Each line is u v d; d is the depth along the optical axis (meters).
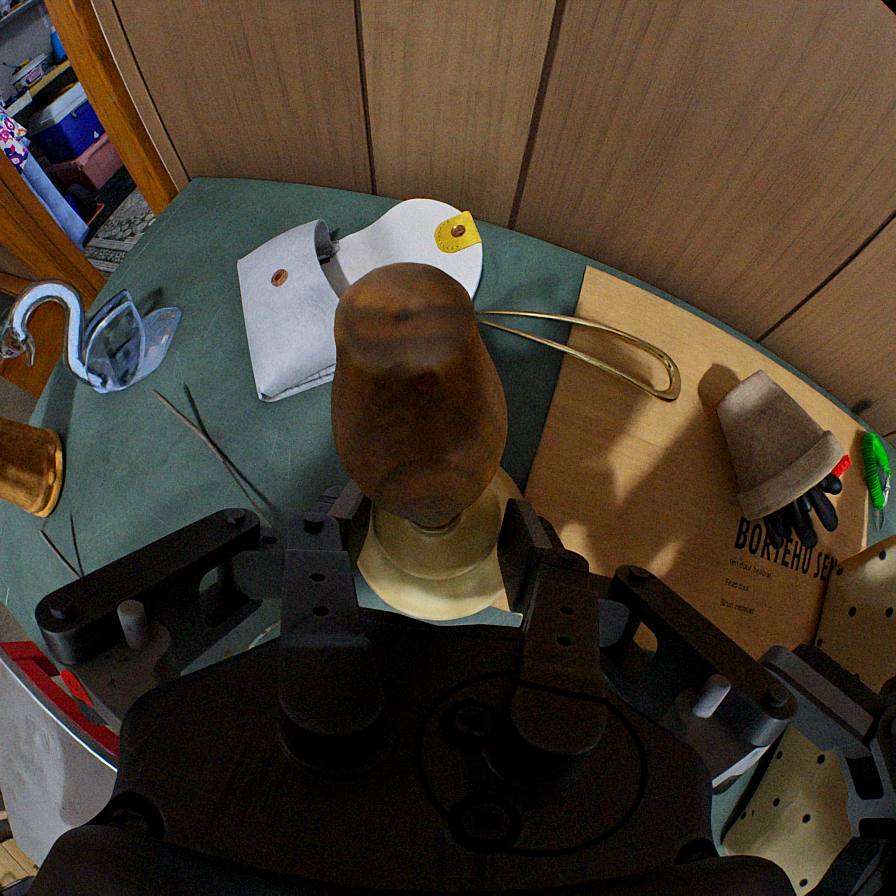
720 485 0.193
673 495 0.190
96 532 0.177
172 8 0.101
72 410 0.199
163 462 0.191
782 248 0.157
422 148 0.206
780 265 0.168
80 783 0.151
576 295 0.230
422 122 0.187
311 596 0.058
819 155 0.094
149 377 0.206
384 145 0.211
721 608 0.172
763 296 0.195
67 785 0.146
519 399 0.208
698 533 0.184
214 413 0.201
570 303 0.228
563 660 0.052
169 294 0.225
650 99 0.125
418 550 0.126
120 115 0.182
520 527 0.114
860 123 0.061
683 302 0.235
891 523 0.190
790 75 0.069
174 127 0.212
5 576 0.159
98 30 0.096
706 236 0.183
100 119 0.187
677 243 0.199
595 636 0.058
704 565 0.179
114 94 0.160
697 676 0.058
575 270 0.236
